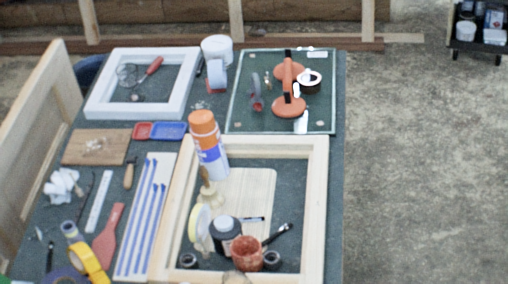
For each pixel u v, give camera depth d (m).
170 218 1.737
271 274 1.586
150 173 1.953
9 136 2.086
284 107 2.136
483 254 2.678
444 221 2.841
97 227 1.770
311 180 1.861
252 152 2.003
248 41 3.898
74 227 1.634
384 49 3.942
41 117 2.386
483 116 3.423
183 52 2.417
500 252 2.683
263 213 1.823
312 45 3.896
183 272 1.586
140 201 1.856
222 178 1.926
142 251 1.701
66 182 1.904
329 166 1.981
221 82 2.228
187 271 1.589
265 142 1.992
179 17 4.164
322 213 1.756
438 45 3.971
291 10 4.122
